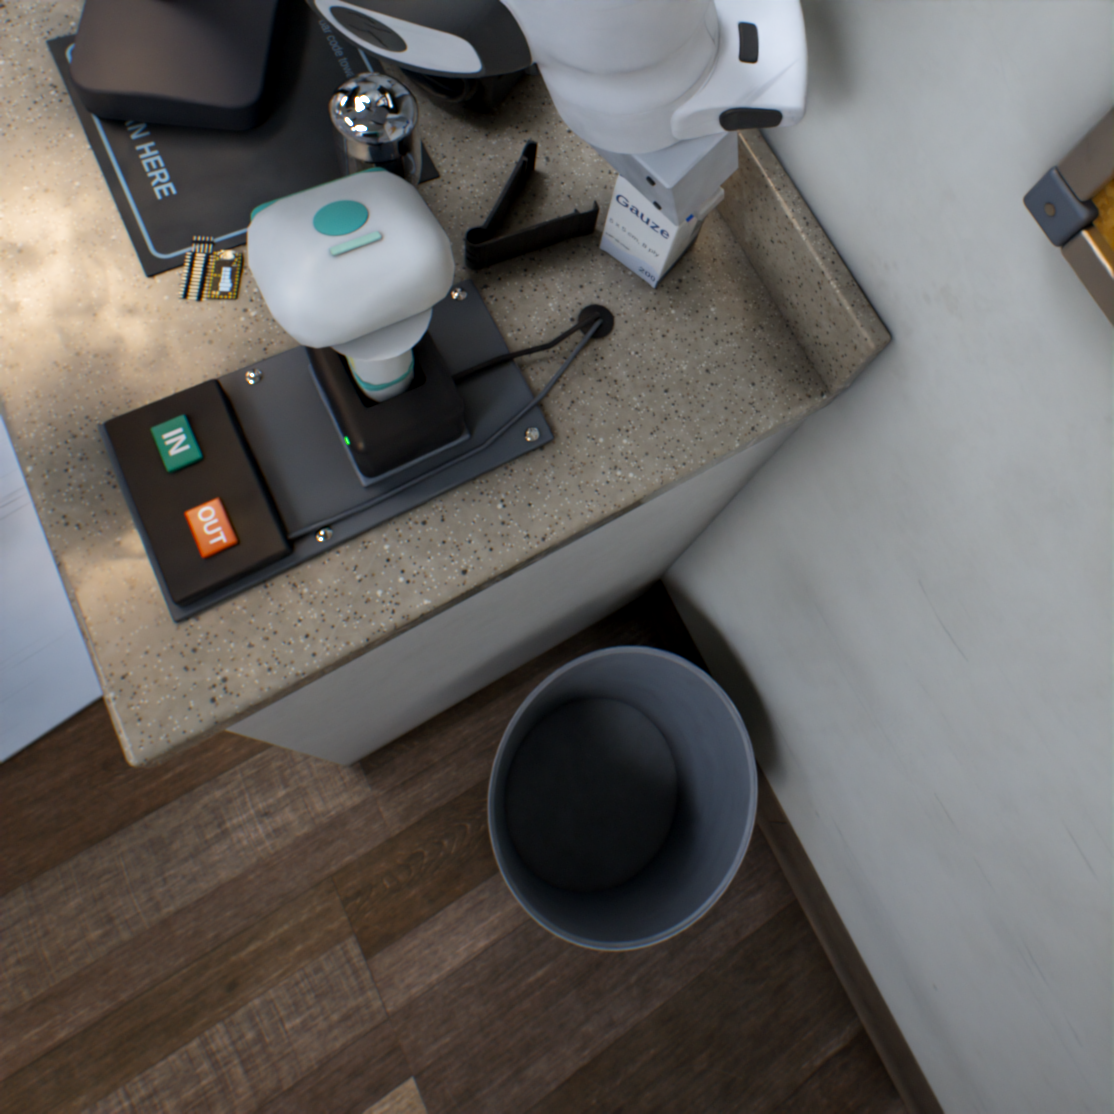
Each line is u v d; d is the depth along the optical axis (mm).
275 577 603
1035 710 711
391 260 492
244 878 1274
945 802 904
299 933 1265
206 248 672
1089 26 448
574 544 756
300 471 626
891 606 845
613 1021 1311
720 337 746
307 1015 1234
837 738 1081
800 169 702
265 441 628
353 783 1347
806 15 626
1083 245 471
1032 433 594
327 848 1309
